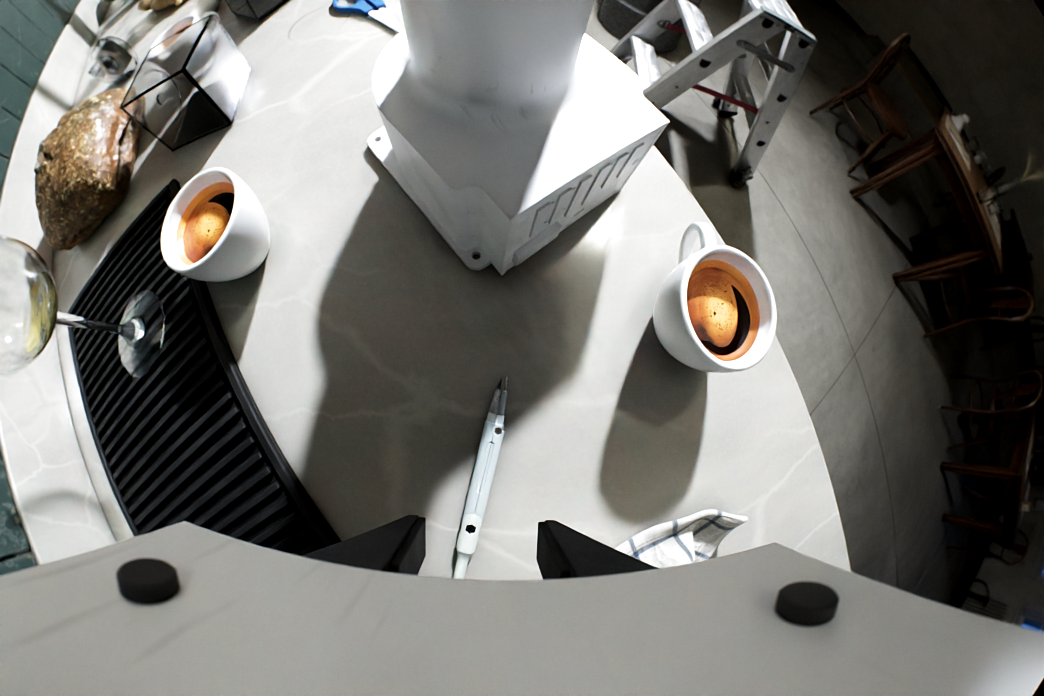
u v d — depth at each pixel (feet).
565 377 0.668
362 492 0.621
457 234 0.594
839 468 3.867
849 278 4.202
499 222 0.473
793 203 4.227
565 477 0.650
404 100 0.443
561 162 0.447
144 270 0.596
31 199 0.455
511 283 0.679
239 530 0.562
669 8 2.678
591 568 0.186
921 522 3.951
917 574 3.837
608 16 4.068
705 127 4.222
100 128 0.458
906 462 4.015
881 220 4.480
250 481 0.577
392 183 0.684
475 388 0.655
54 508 0.364
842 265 4.211
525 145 0.446
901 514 3.912
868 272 4.274
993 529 2.294
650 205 0.718
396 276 0.666
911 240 4.503
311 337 0.643
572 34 0.328
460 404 0.651
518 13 0.270
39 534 0.278
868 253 4.323
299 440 0.621
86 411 0.537
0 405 0.279
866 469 3.911
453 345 0.660
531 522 0.637
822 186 4.354
